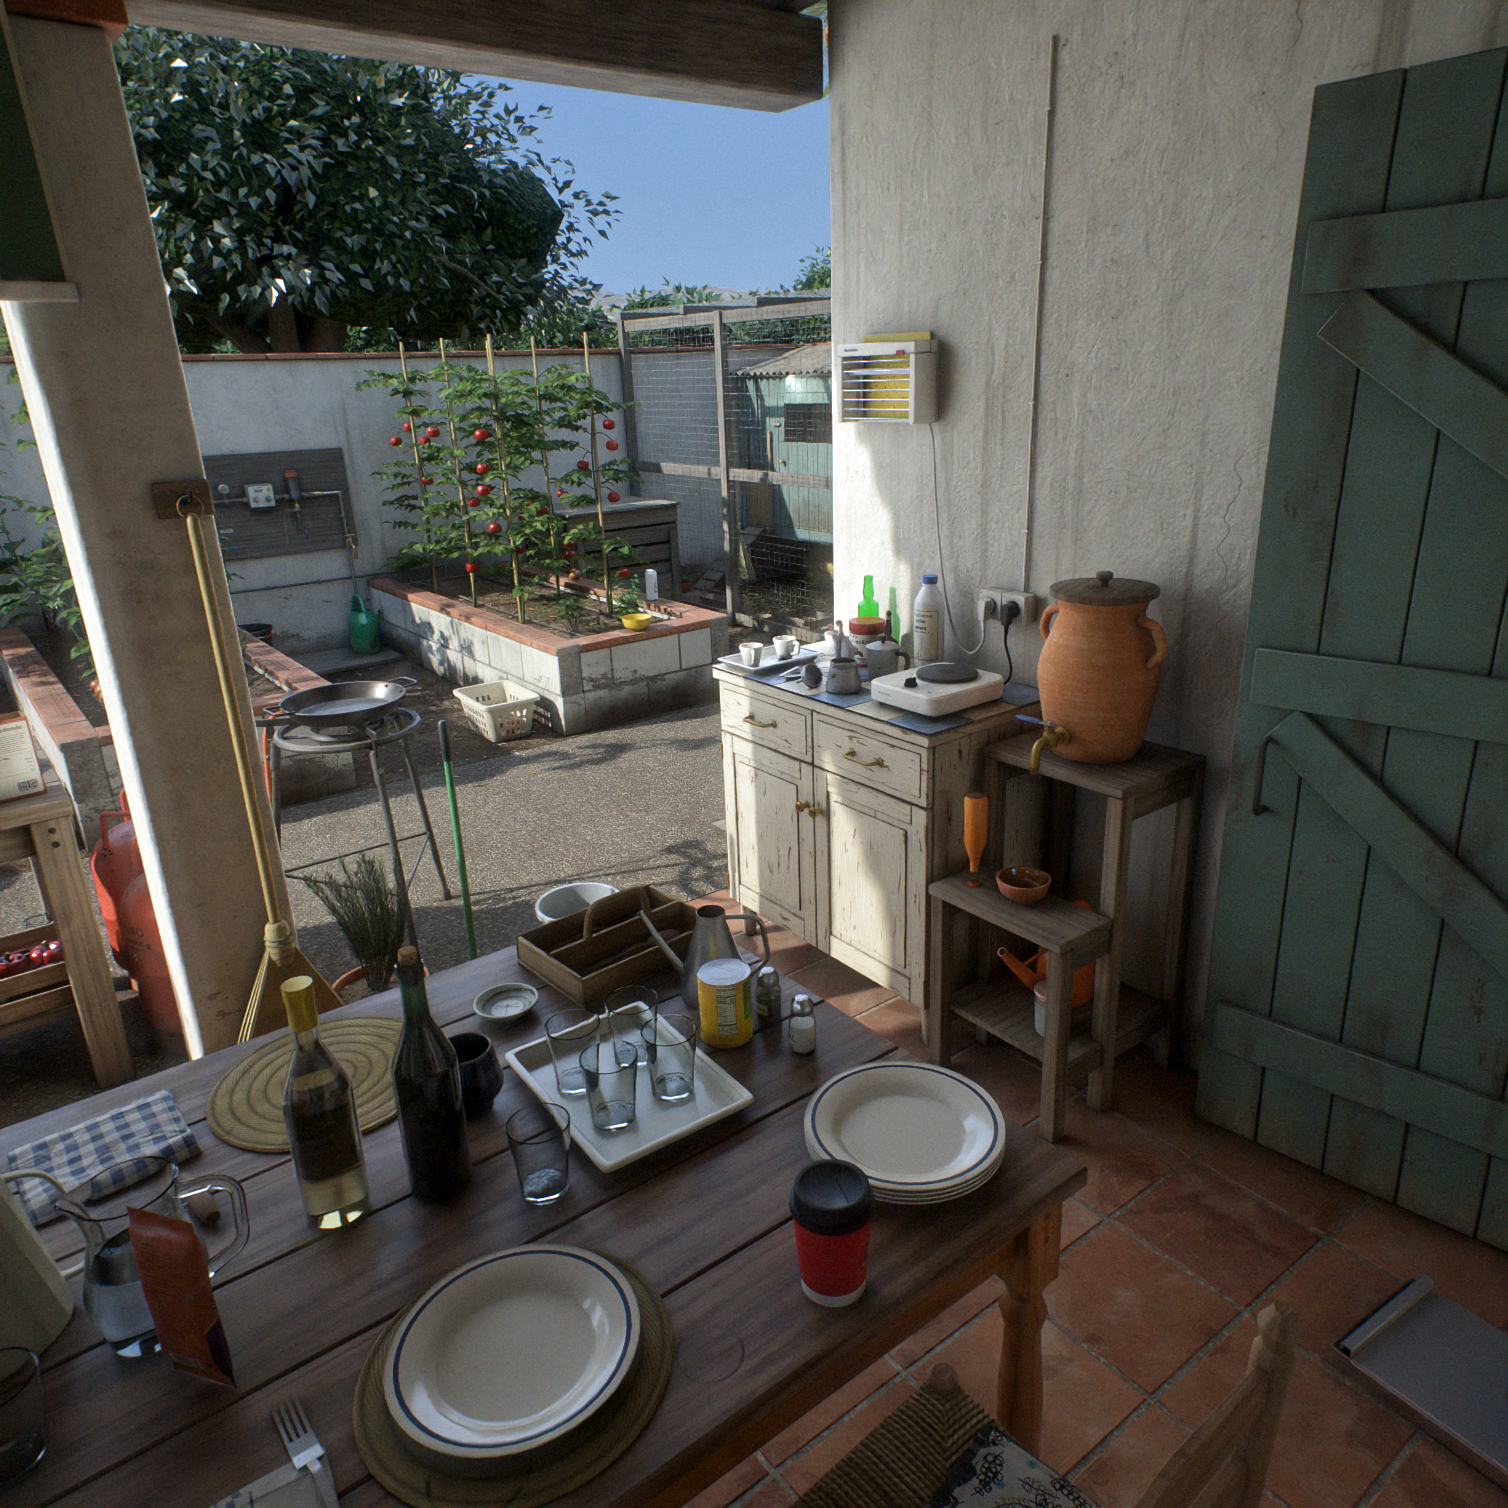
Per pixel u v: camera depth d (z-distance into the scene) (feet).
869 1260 3.910
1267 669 6.981
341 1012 5.563
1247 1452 3.313
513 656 18.480
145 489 7.223
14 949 9.647
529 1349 3.570
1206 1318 6.657
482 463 19.077
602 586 21.902
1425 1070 7.046
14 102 6.310
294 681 15.746
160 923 8.458
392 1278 3.923
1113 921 7.901
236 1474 3.270
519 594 19.222
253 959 8.376
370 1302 3.828
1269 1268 6.999
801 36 9.396
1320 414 6.468
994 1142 4.260
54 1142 4.694
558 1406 3.349
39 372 6.765
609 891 10.605
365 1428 3.361
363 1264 3.990
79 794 13.677
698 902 11.956
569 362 25.148
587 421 25.763
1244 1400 3.094
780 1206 4.170
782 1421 3.723
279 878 8.348
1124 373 8.001
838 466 10.608
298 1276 3.954
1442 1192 7.183
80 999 8.951
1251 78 6.902
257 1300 3.863
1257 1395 3.161
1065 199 8.073
